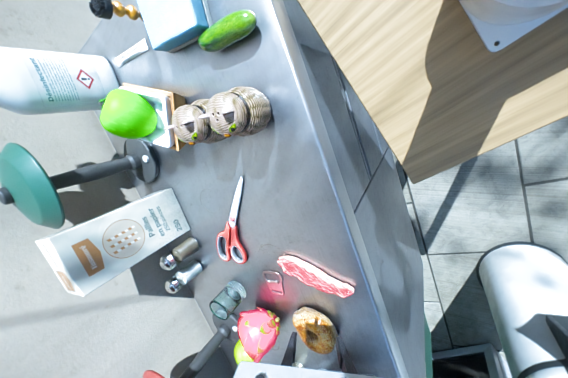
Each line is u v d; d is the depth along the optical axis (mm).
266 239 455
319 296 447
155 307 579
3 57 349
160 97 376
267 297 517
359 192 521
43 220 369
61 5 543
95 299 490
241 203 450
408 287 749
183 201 527
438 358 1384
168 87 427
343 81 596
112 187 555
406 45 300
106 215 416
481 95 286
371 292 394
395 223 780
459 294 1250
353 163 527
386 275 568
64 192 483
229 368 713
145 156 501
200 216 520
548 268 888
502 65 269
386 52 312
